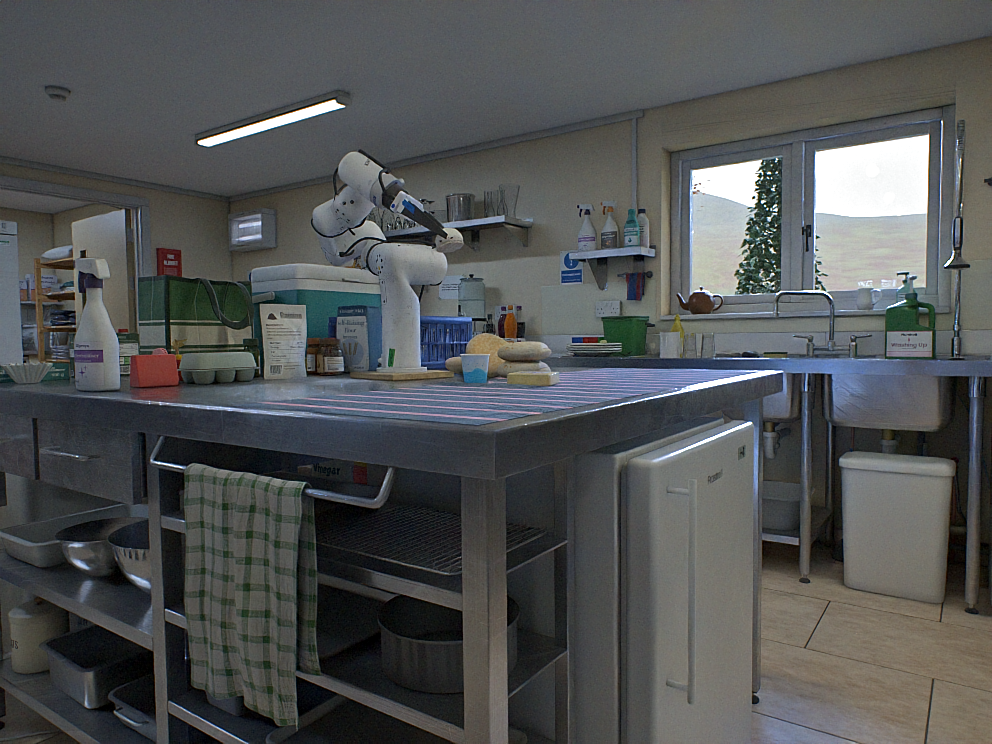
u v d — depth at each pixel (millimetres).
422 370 1695
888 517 2580
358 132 4042
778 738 1694
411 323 1683
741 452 1361
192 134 4045
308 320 2265
